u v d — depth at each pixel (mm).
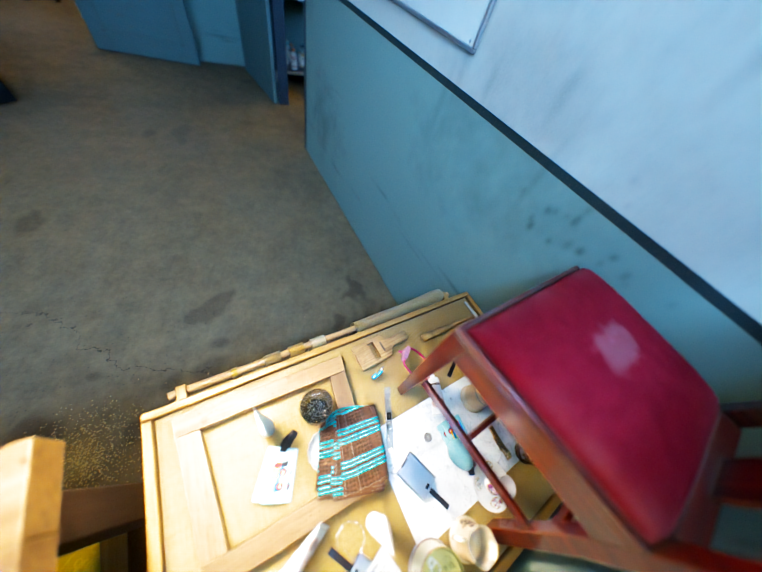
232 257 1604
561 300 490
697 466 369
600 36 565
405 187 1312
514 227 857
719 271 509
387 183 1445
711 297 526
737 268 489
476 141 894
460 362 475
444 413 614
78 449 958
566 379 385
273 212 1918
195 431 588
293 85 3300
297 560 501
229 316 1389
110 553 710
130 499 640
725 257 498
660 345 482
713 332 536
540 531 479
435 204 1155
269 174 2159
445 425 745
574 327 447
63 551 498
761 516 431
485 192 917
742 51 427
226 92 2754
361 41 1307
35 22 2562
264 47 2564
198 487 537
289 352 821
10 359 1054
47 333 1136
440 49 922
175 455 570
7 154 1607
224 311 1397
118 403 1063
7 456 352
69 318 1190
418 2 935
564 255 746
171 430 592
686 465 357
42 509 353
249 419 643
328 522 573
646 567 328
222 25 2880
